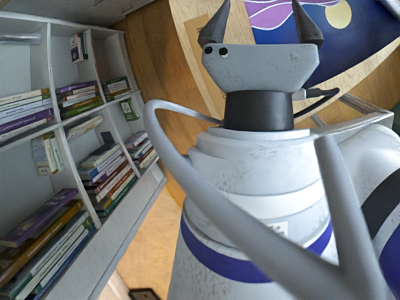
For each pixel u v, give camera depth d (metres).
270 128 0.073
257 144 0.054
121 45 0.936
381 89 1.050
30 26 0.279
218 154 0.050
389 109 0.986
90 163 0.258
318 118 0.741
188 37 0.226
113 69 0.837
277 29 0.259
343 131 0.274
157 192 0.496
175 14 0.252
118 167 0.349
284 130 0.075
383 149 0.091
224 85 0.103
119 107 0.736
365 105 0.396
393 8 0.251
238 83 0.104
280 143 0.055
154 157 0.601
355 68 0.249
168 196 0.582
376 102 1.011
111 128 0.474
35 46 0.297
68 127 0.312
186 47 0.238
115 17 0.919
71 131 0.276
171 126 0.846
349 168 0.088
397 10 0.246
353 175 0.079
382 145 0.096
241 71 0.112
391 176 0.057
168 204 0.547
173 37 1.065
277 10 0.269
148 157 0.558
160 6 1.122
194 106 0.928
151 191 0.474
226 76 0.108
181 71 0.998
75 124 0.355
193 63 0.232
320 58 0.250
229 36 0.250
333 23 0.270
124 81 0.790
